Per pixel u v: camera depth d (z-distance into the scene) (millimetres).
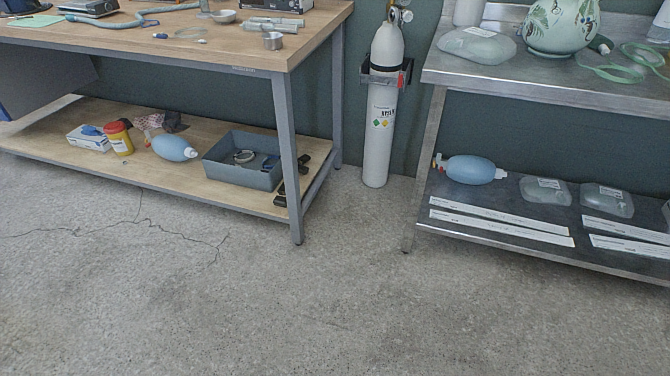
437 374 1169
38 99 1836
